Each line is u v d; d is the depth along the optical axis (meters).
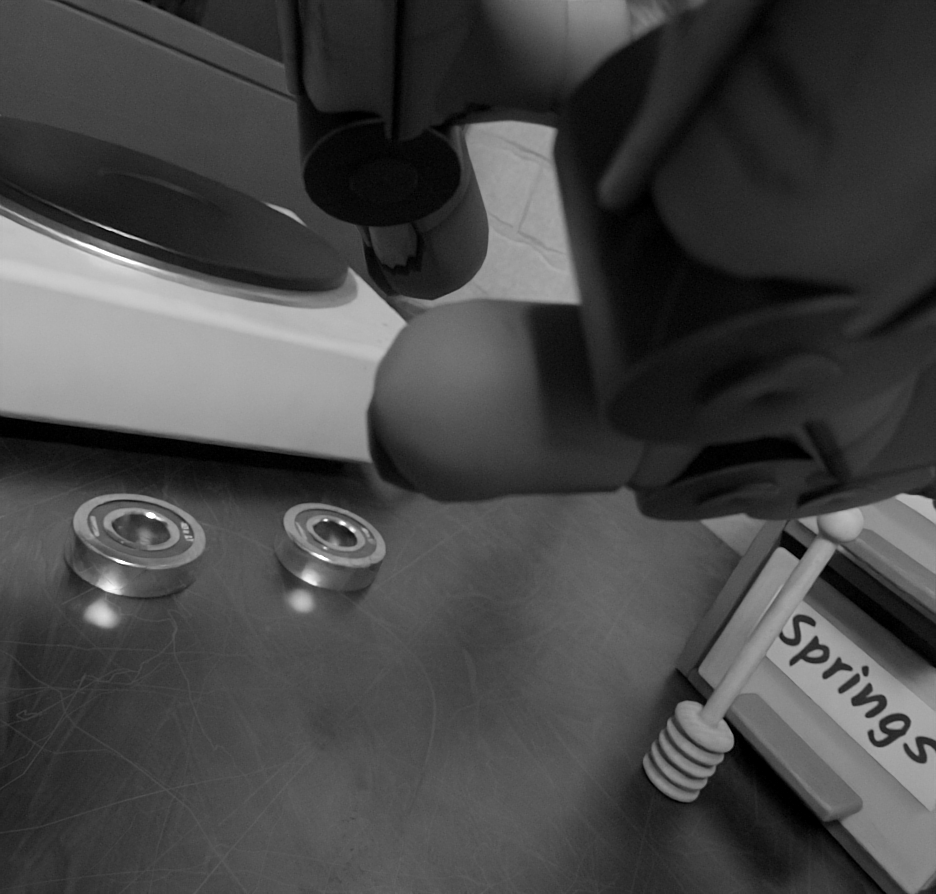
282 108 0.661
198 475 0.314
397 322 0.381
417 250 0.093
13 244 0.264
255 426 0.319
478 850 0.207
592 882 0.214
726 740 0.253
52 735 0.186
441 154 0.077
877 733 0.263
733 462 0.059
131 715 0.200
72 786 0.176
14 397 0.269
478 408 0.054
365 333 0.342
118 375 0.282
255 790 0.195
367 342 0.332
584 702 0.286
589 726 0.274
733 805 0.269
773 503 0.071
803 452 0.060
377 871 0.189
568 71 0.072
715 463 0.060
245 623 0.248
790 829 0.270
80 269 0.269
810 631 0.286
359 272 0.772
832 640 0.279
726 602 0.318
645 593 0.388
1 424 0.289
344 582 0.282
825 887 0.251
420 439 0.055
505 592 0.332
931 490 0.075
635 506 0.494
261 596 0.263
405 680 0.256
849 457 0.058
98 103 0.598
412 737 0.234
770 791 0.285
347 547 0.289
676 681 0.326
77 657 0.209
